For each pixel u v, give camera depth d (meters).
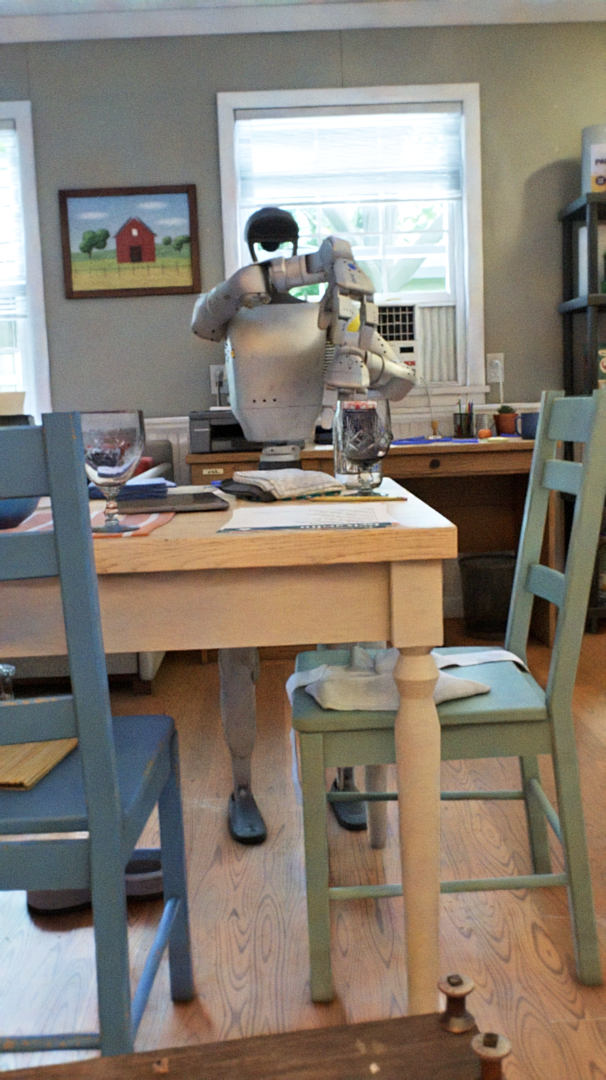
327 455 3.469
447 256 4.054
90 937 1.765
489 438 3.584
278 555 1.238
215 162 3.932
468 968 1.621
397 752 1.319
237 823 2.160
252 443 3.464
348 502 1.576
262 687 3.281
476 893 1.865
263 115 3.905
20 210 3.987
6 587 1.278
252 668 2.163
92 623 1.056
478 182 3.942
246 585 1.283
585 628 3.901
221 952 1.700
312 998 1.544
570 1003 1.514
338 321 1.762
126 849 1.209
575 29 3.884
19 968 1.673
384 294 4.069
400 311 3.921
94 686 1.077
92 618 1.055
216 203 3.953
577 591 1.473
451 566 4.163
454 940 1.707
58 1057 1.436
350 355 1.934
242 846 2.107
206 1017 1.519
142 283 3.981
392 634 1.278
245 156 3.947
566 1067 1.369
